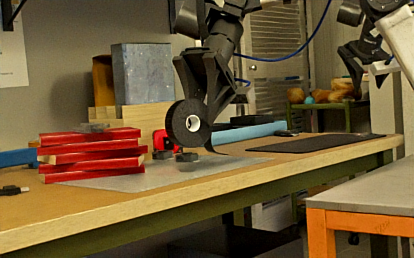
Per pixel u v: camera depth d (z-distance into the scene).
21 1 1.255
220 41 1.024
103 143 1.019
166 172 1.029
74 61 1.445
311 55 3.723
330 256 1.023
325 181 1.229
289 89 3.319
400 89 2.708
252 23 3.285
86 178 1.018
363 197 1.010
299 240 1.525
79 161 1.013
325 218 1.011
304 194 3.687
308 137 1.489
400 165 1.325
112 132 1.031
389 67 1.386
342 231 3.376
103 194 0.868
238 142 1.487
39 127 1.374
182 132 0.966
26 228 0.700
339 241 3.177
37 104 1.371
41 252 0.752
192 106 0.980
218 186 0.942
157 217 0.894
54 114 1.404
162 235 1.646
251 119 1.625
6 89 1.316
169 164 1.155
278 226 3.431
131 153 1.064
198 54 0.981
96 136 1.023
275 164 1.053
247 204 1.047
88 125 1.013
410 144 2.569
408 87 2.553
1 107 1.307
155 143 1.324
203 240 1.675
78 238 0.792
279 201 3.470
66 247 0.779
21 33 1.344
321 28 3.553
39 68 1.376
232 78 1.021
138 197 0.825
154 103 1.376
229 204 1.012
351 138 1.369
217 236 1.717
